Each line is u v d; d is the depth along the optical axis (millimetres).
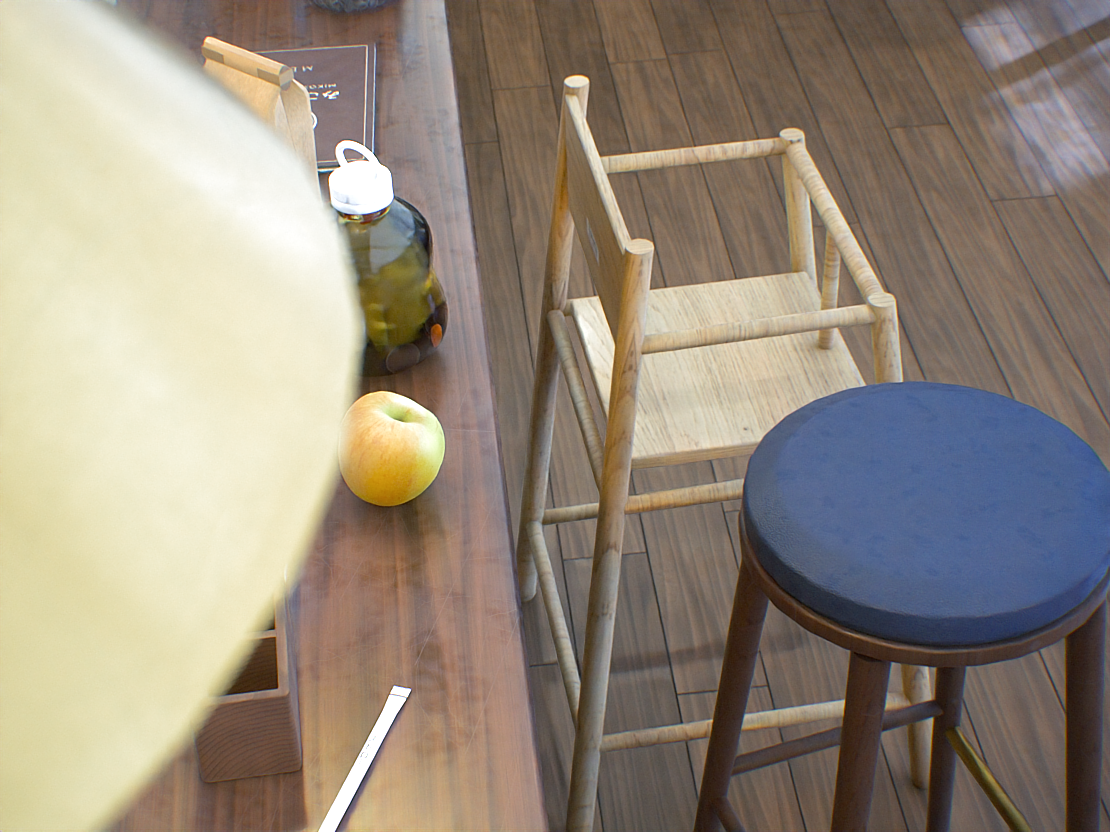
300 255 213
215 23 1811
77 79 196
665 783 2421
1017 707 2494
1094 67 3824
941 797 2221
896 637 1617
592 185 2068
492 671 1127
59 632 161
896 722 2101
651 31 4037
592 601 2157
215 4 1844
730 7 4107
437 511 1242
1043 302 3201
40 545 162
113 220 186
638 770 2440
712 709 2517
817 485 1712
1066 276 3257
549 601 2475
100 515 168
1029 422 1768
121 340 178
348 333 210
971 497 1689
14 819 154
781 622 2637
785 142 2274
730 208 3477
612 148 3664
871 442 1755
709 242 3392
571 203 2251
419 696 1114
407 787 1060
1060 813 2354
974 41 3934
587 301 2344
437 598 1178
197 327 187
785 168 2301
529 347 3170
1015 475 1710
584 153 2096
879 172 3550
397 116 1654
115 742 161
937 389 1815
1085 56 3862
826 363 2222
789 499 1699
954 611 1595
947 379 3048
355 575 1198
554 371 2442
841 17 4046
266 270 203
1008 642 1617
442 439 1230
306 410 194
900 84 3807
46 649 160
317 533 1231
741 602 1882
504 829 1034
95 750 160
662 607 2672
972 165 3554
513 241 3425
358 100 1664
